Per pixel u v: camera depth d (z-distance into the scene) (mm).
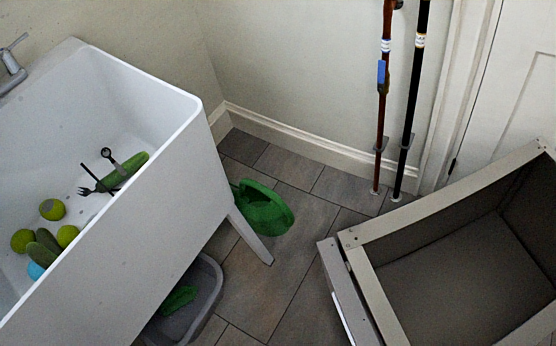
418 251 951
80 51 710
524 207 912
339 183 1328
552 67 758
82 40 811
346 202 1251
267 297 927
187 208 554
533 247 881
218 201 654
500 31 766
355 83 1075
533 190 865
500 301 774
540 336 410
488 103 894
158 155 461
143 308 456
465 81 871
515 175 921
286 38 1097
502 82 838
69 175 689
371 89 1059
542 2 681
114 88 764
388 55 878
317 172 1376
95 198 674
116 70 694
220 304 892
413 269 900
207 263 913
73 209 637
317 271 1012
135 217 427
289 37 1089
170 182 498
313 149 1380
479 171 744
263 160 1429
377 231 637
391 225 647
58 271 291
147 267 462
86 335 327
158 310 839
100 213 365
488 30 779
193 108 587
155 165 458
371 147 1230
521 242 939
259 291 943
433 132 1015
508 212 995
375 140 1196
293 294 940
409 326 749
